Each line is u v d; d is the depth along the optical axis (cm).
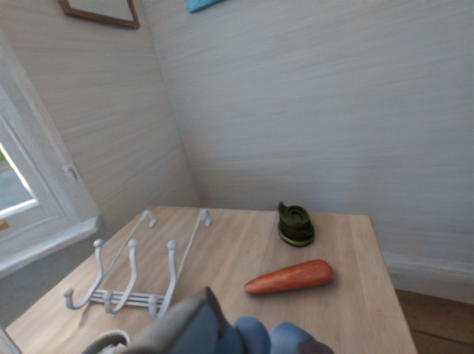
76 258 71.2
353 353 28.3
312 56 79.4
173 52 98.9
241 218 59.7
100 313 41.7
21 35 56.5
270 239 49.9
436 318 91.4
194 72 99.1
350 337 29.8
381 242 99.5
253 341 9.6
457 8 62.6
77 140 67.0
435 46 67.0
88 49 71.9
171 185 107.0
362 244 43.1
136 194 86.9
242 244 50.4
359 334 29.9
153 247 56.3
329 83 81.0
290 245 46.9
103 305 43.2
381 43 71.0
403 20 67.1
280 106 91.1
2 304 63.5
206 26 88.8
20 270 64.0
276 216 57.2
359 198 94.8
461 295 94.1
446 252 91.0
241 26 84.0
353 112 82.0
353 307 33.0
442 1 63.0
